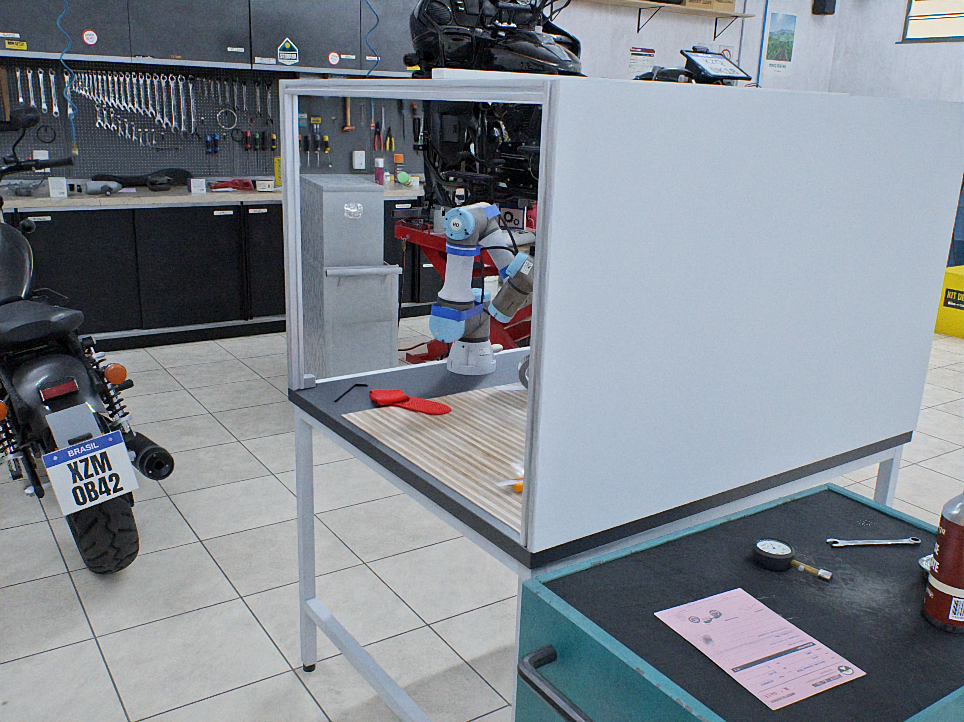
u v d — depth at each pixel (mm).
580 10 7222
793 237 1543
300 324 2053
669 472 1510
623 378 1385
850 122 1554
